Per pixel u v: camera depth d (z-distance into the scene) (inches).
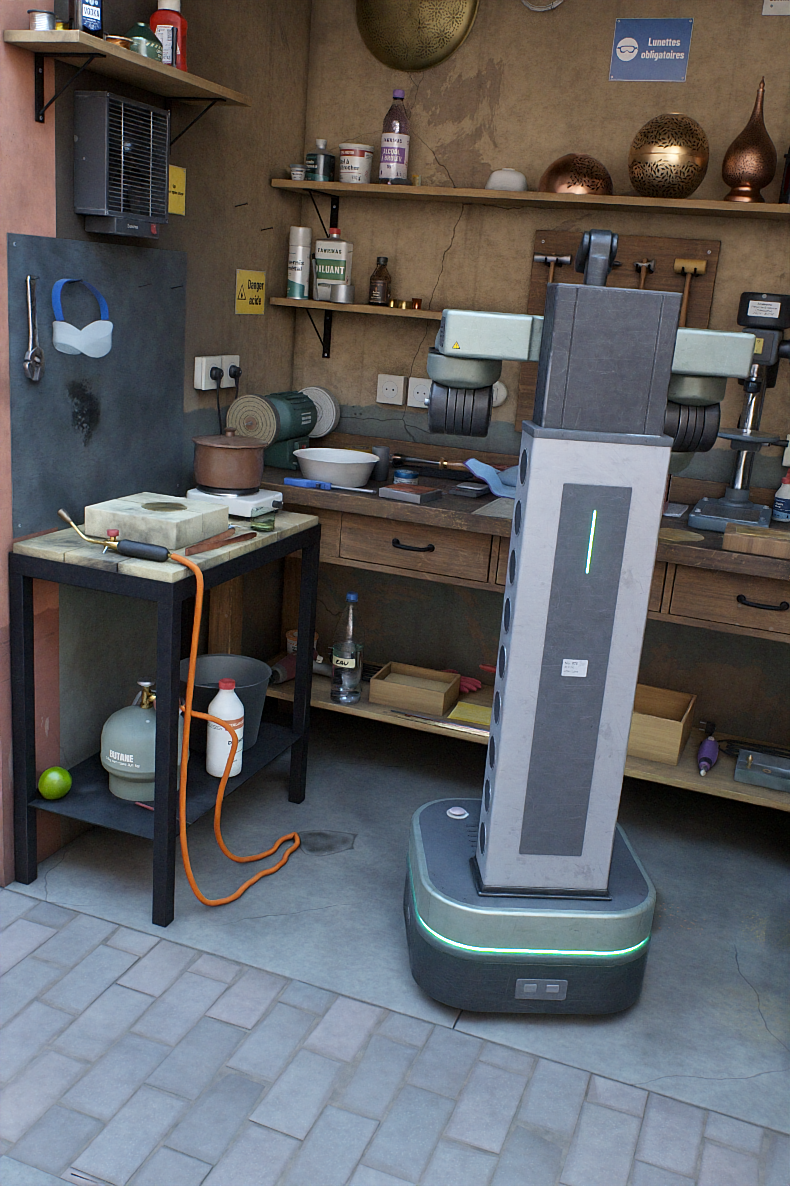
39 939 89.91
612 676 78.71
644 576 76.74
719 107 109.84
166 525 90.73
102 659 105.23
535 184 117.96
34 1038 78.54
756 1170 71.90
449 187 121.33
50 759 100.08
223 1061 77.90
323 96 124.05
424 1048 80.90
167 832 90.35
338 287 119.83
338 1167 69.30
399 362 128.11
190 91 95.23
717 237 112.69
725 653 122.29
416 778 124.99
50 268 88.65
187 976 86.83
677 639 123.88
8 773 94.70
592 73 113.35
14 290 85.17
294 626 137.16
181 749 97.88
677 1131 74.64
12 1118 71.07
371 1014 84.08
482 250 121.63
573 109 114.82
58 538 92.14
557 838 82.01
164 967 87.70
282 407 117.91
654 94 111.70
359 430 131.91
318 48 122.99
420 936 84.75
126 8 92.20
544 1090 77.46
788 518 112.89
